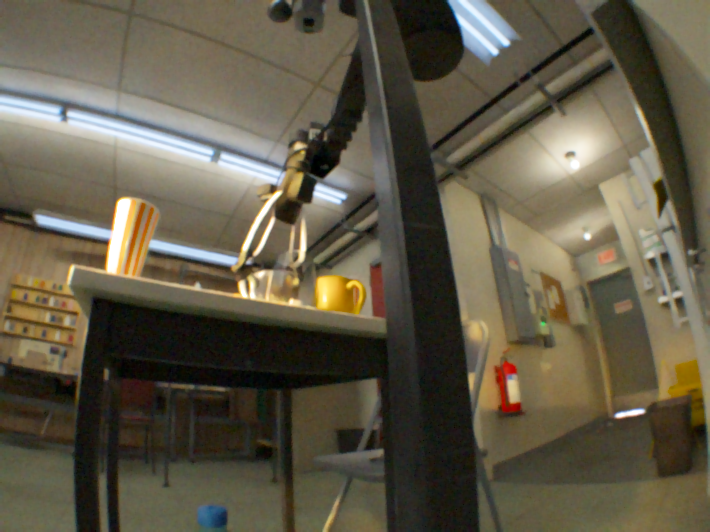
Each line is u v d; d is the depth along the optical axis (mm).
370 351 598
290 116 2175
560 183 2908
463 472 156
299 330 531
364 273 3540
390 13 327
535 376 2676
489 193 3100
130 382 2323
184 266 2450
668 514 712
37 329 2681
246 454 3260
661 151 348
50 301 2808
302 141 660
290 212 632
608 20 200
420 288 191
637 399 3499
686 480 908
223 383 878
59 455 2081
